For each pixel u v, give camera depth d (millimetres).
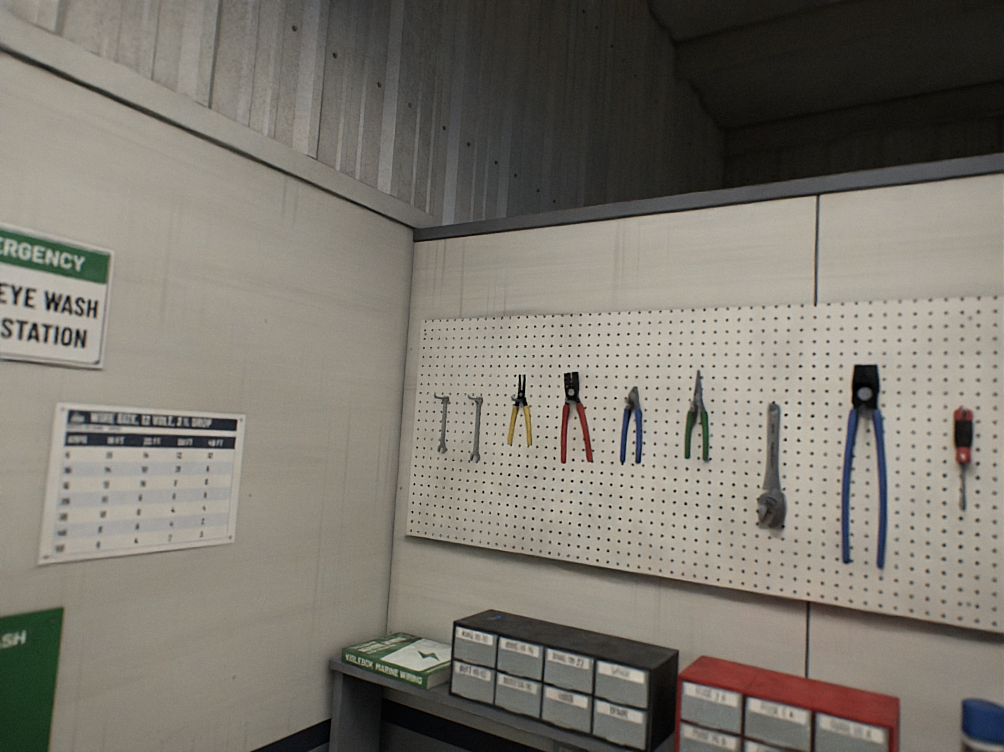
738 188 1587
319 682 1785
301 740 1737
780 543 1448
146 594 1396
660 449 1602
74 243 1270
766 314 1509
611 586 1657
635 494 1622
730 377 1536
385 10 1992
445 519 1894
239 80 1583
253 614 1613
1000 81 4118
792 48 3732
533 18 2691
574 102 2993
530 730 1470
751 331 1522
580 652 1435
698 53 4007
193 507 1478
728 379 1537
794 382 1466
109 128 1327
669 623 1577
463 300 1970
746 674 1352
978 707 1139
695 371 1578
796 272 1511
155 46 1411
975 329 1309
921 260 1389
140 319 1381
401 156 2056
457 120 2259
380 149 1978
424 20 2140
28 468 1214
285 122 1694
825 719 1189
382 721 1968
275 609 1666
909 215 1408
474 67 2370
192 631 1482
